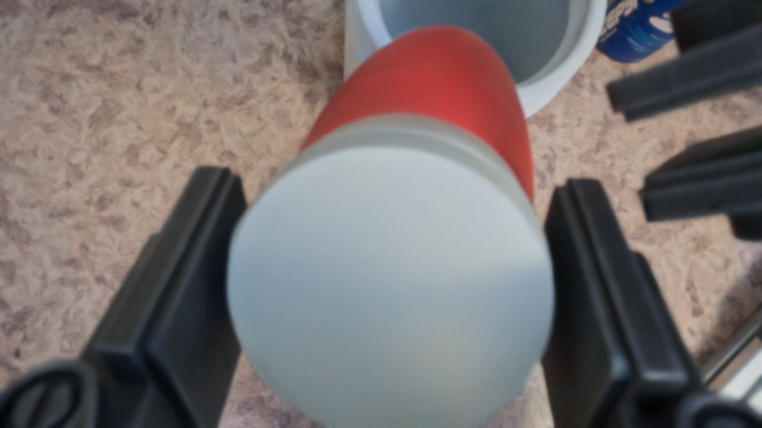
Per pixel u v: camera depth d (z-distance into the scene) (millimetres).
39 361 425
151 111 447
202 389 77
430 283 75
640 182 483
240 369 439
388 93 100
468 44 112
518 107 111
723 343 480
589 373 68
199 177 85
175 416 72
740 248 488
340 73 465
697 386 65
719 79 63
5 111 436
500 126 101
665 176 72
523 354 77
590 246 74
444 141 75
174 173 445
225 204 84
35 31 443
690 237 484
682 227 484
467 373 79
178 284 69
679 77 67
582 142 481
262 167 453
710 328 480
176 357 68
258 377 440
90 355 69
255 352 83
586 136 482
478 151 79
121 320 64
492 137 98
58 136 439
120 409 63
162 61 451
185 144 448
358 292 77
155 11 454
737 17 67
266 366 83
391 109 97
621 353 61
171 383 68
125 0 452
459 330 77
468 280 74
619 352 61
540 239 73
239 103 455
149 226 441
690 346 477
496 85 107
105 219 438
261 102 456
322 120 105
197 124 450
